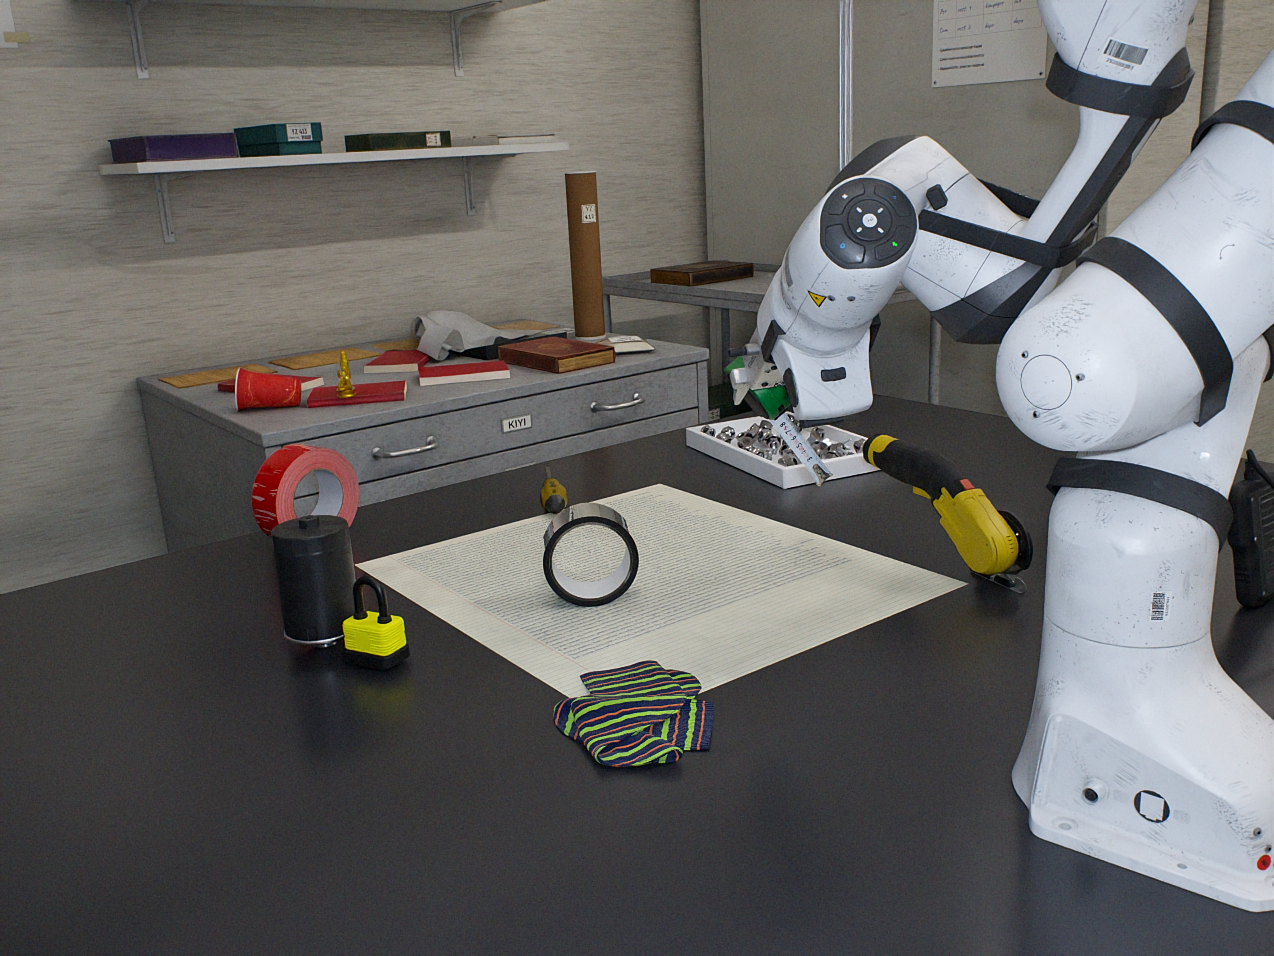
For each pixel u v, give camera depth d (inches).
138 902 31.16
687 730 38.56
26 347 94.45
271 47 101.64
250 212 103.35
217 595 52.96
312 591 44.82
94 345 97.59
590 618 48.26
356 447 81.13
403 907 30.40
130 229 97.52
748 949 28.18
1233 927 28.09
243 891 31.40
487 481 68.94
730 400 117.53
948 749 36.75
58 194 93.67
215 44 98.75
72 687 44.30
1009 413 28.87
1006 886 30.02
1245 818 29.04
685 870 31.34
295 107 103.95
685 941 28.57
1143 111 29.77
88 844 33.95
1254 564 45.36
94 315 97.12
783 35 118.88
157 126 97.22
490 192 117.71
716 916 29.43
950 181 34.38
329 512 59.39
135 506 102.28
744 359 41.82
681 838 32.79
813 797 34.48
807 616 47.37
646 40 125.71
